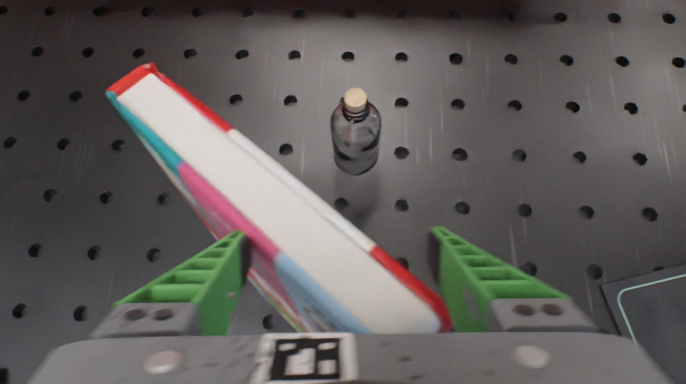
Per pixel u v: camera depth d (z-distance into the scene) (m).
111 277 0.412
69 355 0.091
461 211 0.433
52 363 0.090
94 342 0.094
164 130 0.204
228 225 0.187
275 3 0.505
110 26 0.502
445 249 0.160
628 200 0.419
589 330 0.106
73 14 0.509
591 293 0.393
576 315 0.109
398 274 0.164
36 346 0.395
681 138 0.437
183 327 0.106
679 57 0.465
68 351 0.092
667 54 0.467
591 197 0.421
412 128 0.450
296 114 0.459
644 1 0.489
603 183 0.425
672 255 0.401
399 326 0.159
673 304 0.385
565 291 0.394
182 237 0.422
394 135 0.448
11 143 0.469
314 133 0.452
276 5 0.504
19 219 0.433
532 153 0.437
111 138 0.457
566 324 0.105
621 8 0.487
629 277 0.394
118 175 0.444
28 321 0.402
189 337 0.095
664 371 0.369
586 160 0.433
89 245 0.422
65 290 0.409
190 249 0.418
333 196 0.430
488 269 0.138
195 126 0.203
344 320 0.158
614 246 0.406
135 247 0.420
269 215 0.181
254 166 0.192
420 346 0.092
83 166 0.448
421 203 0.424
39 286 0.411
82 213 0.433
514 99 0.456
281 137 0.451
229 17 0.501
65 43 0.497
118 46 0.493
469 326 0.133
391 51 0.479
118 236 0.424
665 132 0.439
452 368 0.085
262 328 0.393
